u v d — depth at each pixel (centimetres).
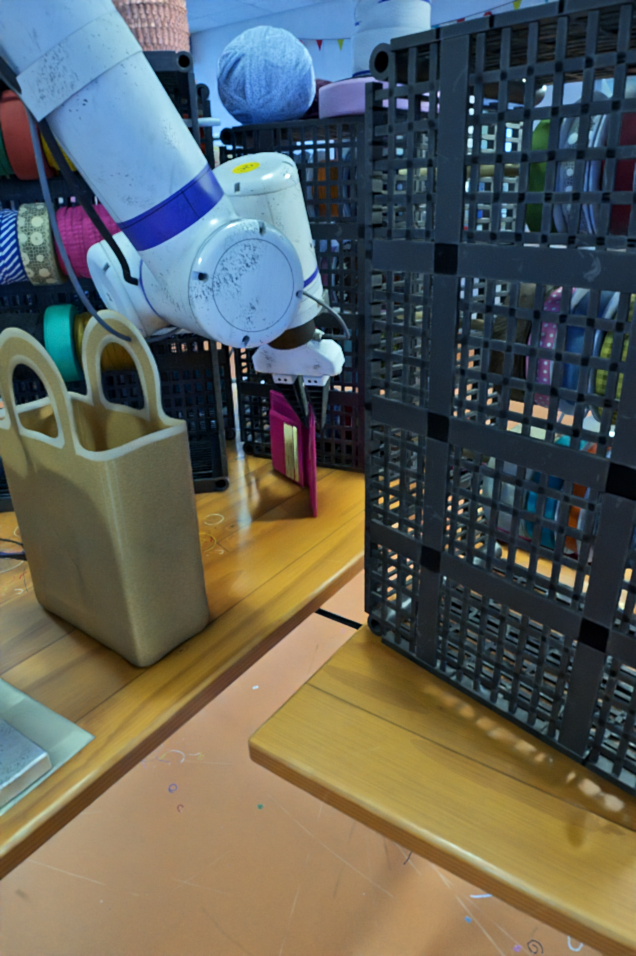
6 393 55.1
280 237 48.2
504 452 44.0
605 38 37.5
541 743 49.0
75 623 63.0
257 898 111.5
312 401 83.3
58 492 55.4
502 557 73.4
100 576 56.2
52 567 62.0
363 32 75.1
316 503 84.8
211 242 45.6
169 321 56.2
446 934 104.7
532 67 34.8
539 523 43.8
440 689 54.9
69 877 115.1
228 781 135.7
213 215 47.2
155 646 57.8
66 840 122.4
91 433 65.8
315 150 82.7
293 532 81.8
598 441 38.7
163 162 43.9
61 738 50.3
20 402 103.0
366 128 44.5
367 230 47.3
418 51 41.2
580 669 44.4
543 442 41.5
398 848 120.2
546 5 32.9
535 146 42.0
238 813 128.2
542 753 48.1
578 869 39.2
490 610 49.5
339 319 69.4
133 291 57.1
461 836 41.8
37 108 40.3
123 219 46.4
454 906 109.2
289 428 92.3
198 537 59.7
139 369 57.0
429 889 112.3
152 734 51.5
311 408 88.5
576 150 34.5
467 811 43.6
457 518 49.3
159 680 56.7
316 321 92.0
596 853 40.1
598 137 38.1
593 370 43.1
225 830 124.6
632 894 37.4
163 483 54.7
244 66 82.3
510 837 41.6
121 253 52.3
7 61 39.4
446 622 53.6
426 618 55.1
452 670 56.0
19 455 58.0
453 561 50.7
